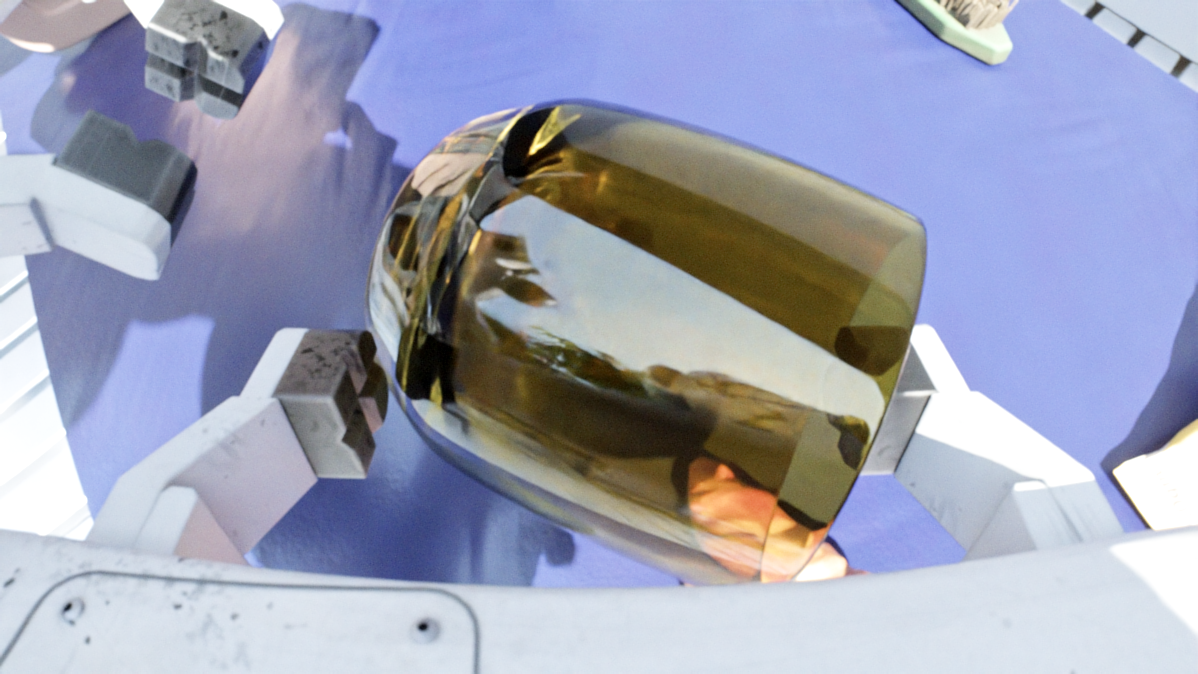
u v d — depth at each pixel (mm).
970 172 306
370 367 94
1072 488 63
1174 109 341
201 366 259
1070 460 67
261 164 317
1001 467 71
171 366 259
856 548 219
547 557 221
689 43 354
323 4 389
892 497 227
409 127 325
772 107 327
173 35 75
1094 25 385
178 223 80
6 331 271
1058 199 298
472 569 219
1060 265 277
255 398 79
